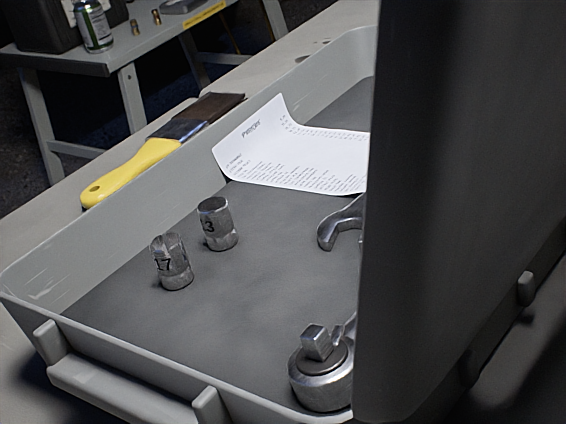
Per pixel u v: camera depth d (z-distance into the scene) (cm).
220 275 46.4
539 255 42.4
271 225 49.8
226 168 56.2
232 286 45.2
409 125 19.7
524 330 41.6
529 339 41.0
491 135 24.3
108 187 62.9
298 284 44.0
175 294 45.8
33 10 190.7
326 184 52.6
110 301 46.6
